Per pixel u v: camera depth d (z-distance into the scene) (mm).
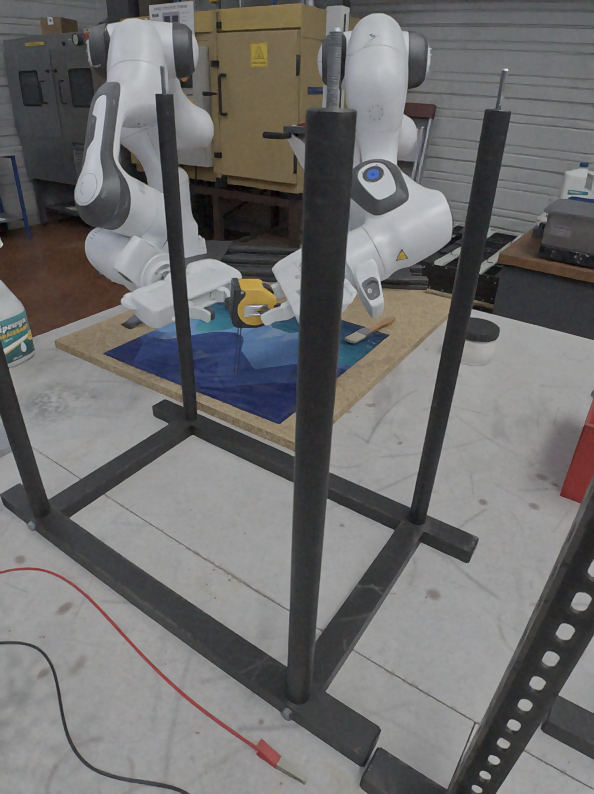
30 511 636
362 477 745
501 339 1175
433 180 4027
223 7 4391
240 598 563
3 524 641
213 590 571
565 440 838
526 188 3669
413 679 488
